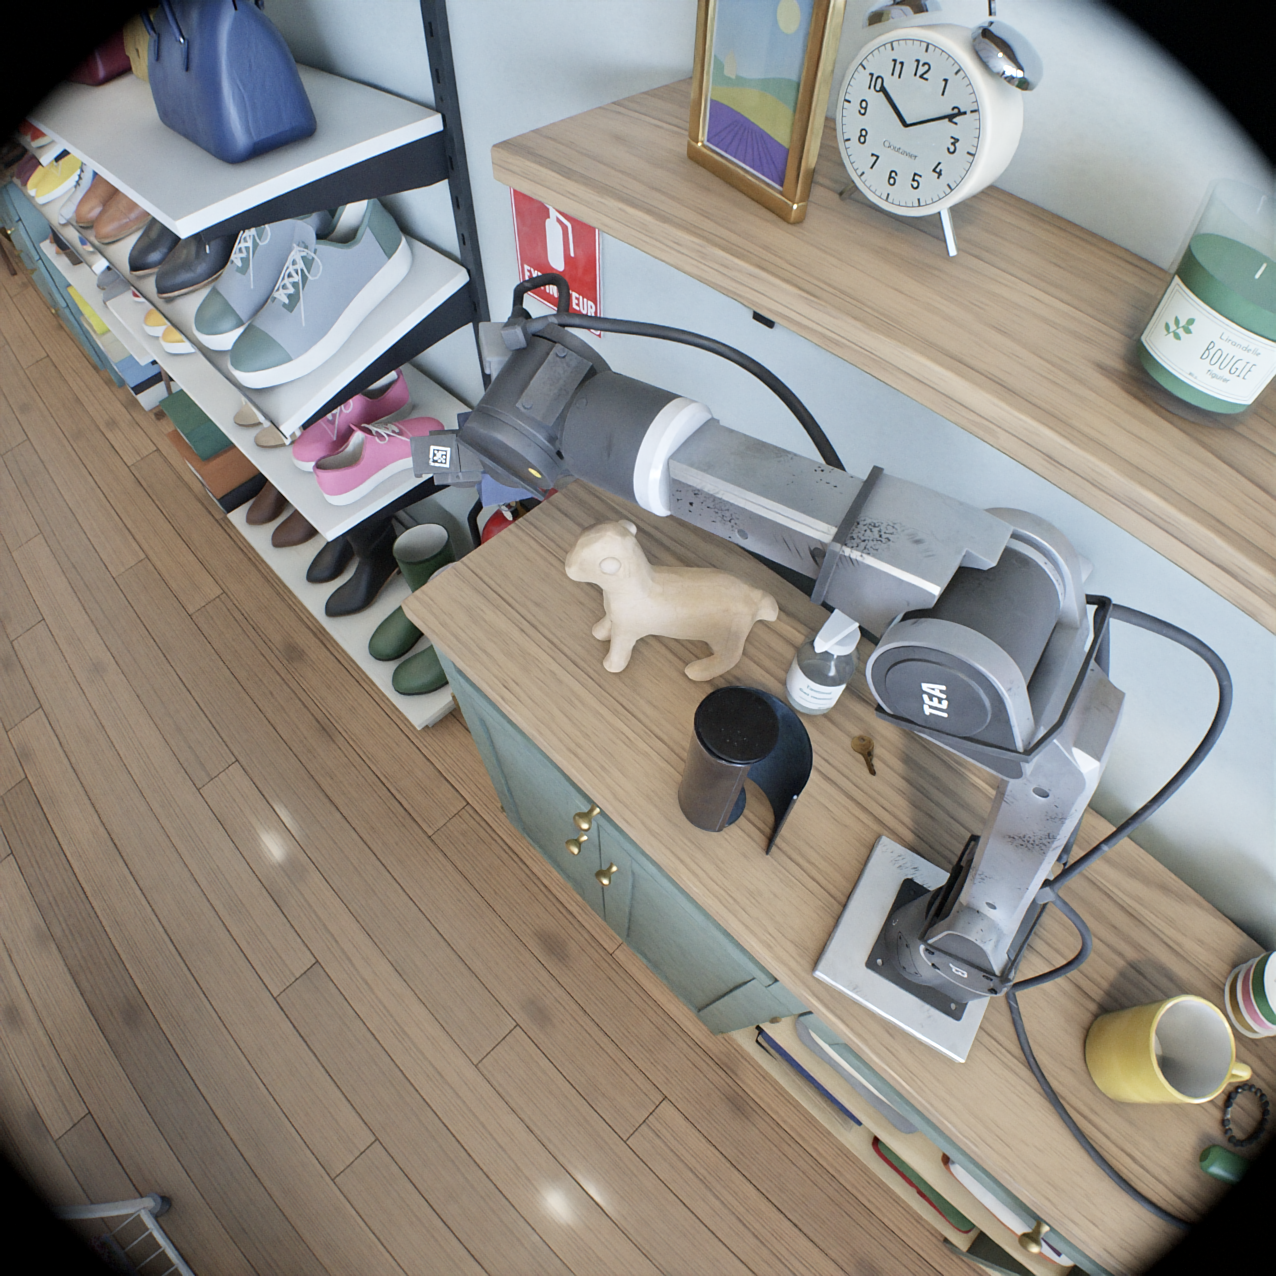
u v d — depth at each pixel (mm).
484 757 1158
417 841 1553
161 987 1368
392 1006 1374
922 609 284
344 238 893
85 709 1703
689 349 738
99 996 1349
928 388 326
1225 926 596
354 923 1457
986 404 309
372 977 1402
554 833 1169
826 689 656
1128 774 652
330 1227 1159
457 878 1513
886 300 342
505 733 889
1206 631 506
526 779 1034
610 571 590
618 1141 1258
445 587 786
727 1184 1220
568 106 635
